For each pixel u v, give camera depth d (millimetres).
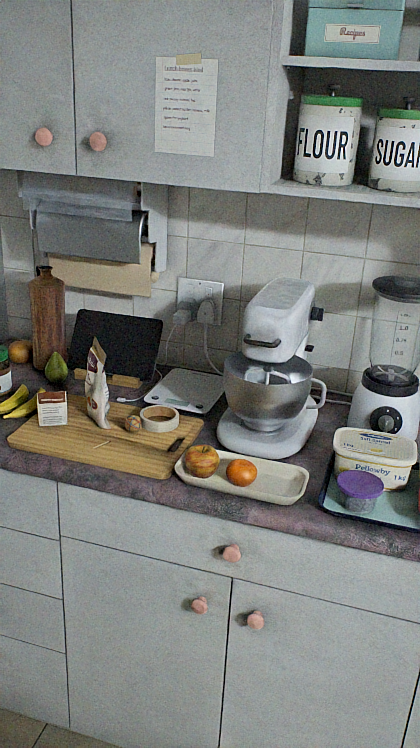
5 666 1754
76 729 1767
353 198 1314
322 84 1515
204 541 1403
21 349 1874
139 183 1611
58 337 1809
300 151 1373
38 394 1509
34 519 1521
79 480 1403
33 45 1366
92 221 1681
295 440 1499
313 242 1676
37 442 1476
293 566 1360
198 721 1618
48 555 1552
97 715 1720
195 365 1906
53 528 1515
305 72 1515
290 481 1399
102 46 1327
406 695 1401
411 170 1318
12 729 1857
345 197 1318
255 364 1597
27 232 1901
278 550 1356
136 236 1657
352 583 1334
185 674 1570
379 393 1512
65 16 1326
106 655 1624
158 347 1785
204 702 1587
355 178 1489
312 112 1326
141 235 1664
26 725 1870
